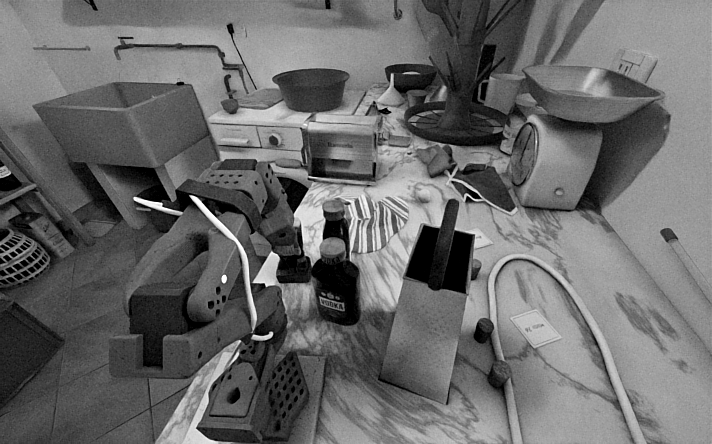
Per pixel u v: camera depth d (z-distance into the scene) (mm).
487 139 874
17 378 1155
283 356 364
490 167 739
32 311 1452
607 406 327
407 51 1414
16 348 1147
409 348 295
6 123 1621
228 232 204
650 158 503
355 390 343
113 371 164
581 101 453
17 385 1157
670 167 462
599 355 373
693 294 407
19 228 1606
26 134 1710
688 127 438
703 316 391
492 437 305
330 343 389
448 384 304
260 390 270
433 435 307
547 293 450
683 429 309
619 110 456
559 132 549
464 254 306
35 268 1571
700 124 420
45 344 1244
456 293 232
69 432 1047
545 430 310
